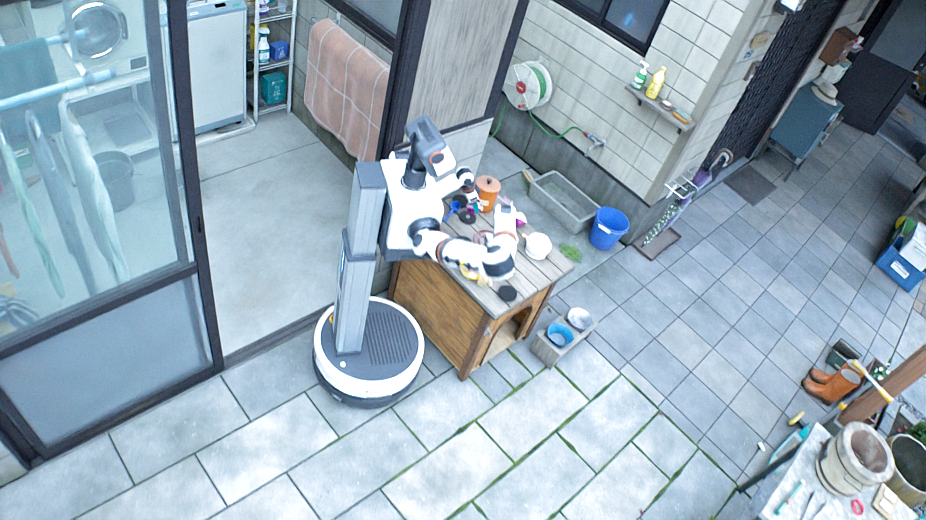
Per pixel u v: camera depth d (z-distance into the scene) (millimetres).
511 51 2609
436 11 2119
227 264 3201
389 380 2642
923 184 5631
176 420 2530
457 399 2951
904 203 5697
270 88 4021
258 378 2781
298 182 3773
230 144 3888
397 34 2169
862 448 2194
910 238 4352
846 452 2066
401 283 3103
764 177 5196
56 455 2260
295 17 3692
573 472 2798
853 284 4403
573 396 3110
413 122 1986
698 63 3136
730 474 2955
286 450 2568
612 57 3542
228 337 2892
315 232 3510
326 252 3422
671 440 3038
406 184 2075
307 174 3844
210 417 2584
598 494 2741
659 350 3461
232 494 2370
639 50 3443
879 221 5251
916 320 4293
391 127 2421
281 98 4160
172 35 1487
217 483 2386
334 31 3134
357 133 3268
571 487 2740
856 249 4779
